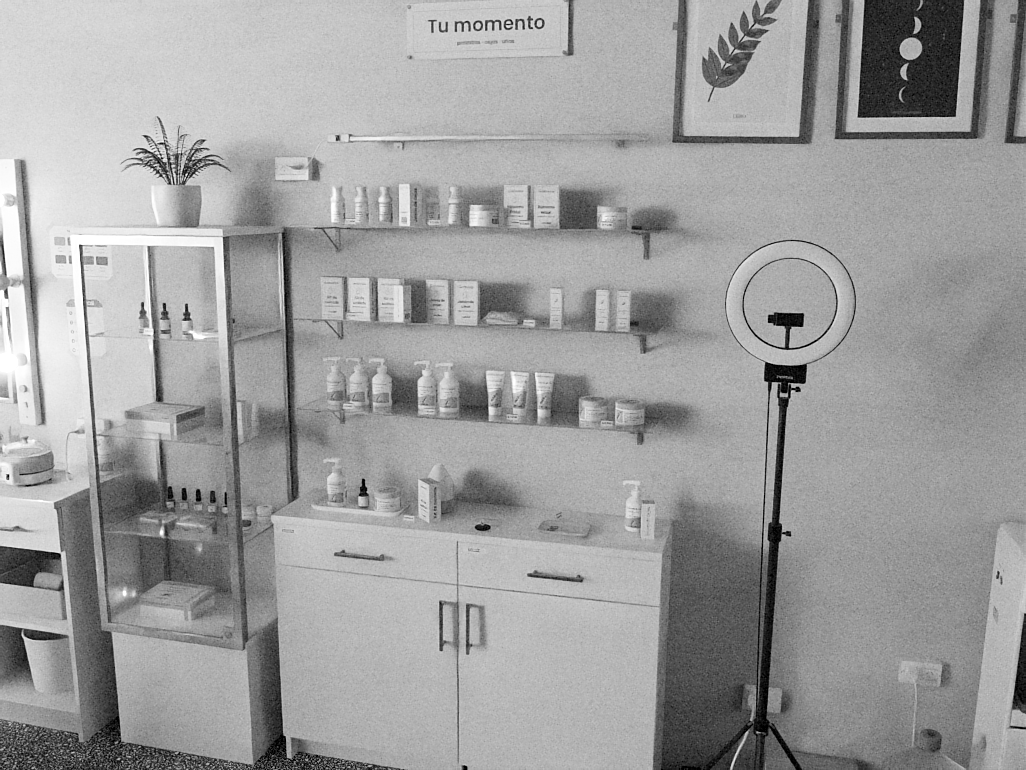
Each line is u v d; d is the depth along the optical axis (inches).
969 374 104.89
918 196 102.90
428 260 118.04
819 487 111.22
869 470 109.46
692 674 119.32
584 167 111.26
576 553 108.12
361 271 120.50
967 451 106.40
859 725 115.18
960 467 106.90
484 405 119.67
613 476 117.19
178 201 113.73
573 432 117.43
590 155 110.83
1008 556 100.19
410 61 114.06
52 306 132.98
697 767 118.42
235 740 122.43
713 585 116.55
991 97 99.36
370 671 117.66
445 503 117.42
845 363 107.98
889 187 103.47
